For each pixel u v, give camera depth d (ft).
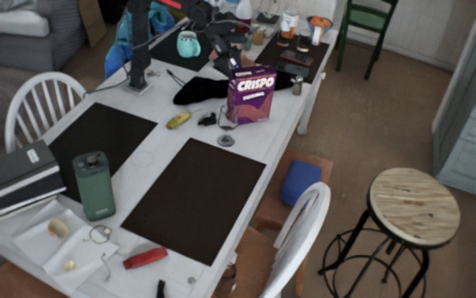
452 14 11.358
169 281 3.515
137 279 3.491
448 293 6.326
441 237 4.108
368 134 9.421
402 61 12.436
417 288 6.392
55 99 9.279
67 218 3.883
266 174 4.630
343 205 7.705
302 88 6.015
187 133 5.025
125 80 5.633
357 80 11.200
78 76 10.110
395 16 12.165
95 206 3.771
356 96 10.580
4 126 8.401
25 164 4.061
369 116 9.967
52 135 4.763
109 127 4.961
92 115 5.102
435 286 6.430
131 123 5.055
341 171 8.403
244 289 4.601
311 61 6.579
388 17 10.057
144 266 3.600
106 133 4.874
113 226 3.891
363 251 6.927
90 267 3.511
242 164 4.703
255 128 5.218
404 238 4.129
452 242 7.182
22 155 4.152
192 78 5.747
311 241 3.473
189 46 6.178
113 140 4.794
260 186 4.484
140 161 4.592
